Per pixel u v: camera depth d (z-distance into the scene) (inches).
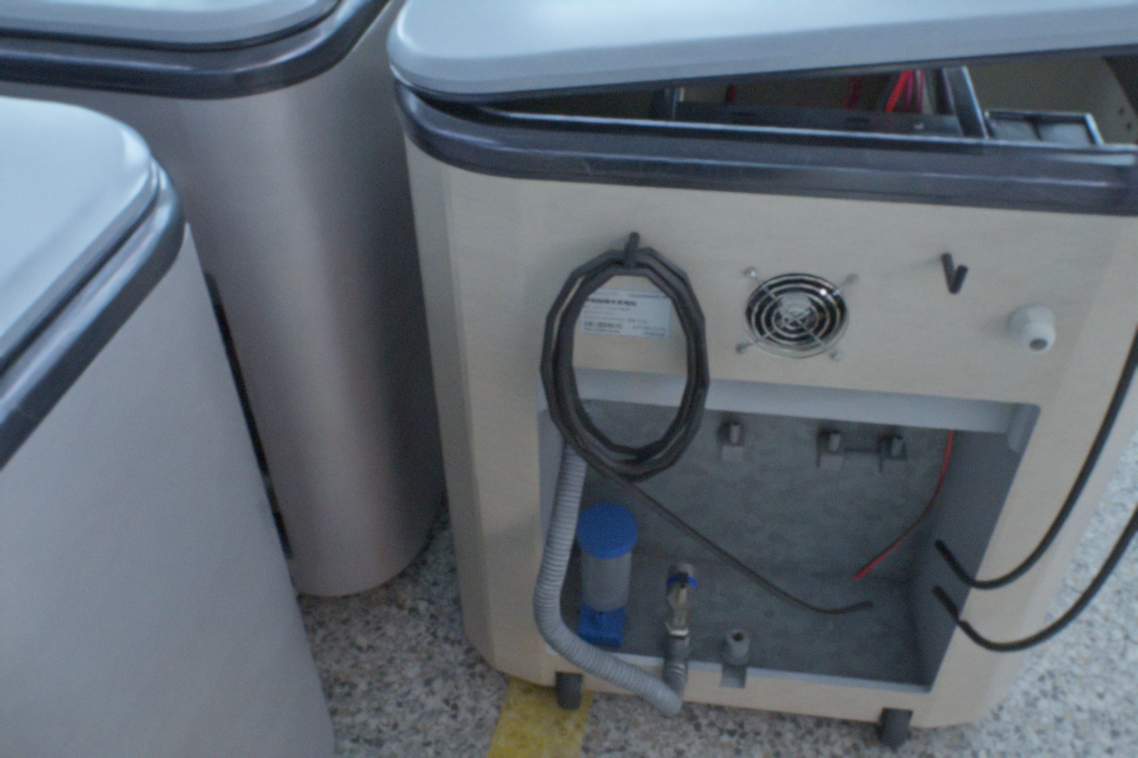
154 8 32.34
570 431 34.09
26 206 24.31
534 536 39.64
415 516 50.12
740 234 29.82
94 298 23.90
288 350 39.91
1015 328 30.17
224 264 37.31
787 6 27.70
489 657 46.48
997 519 36.03
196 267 28.41
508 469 37.69
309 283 38.34
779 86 41.45
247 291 38.00
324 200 36.81
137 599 27.27
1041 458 33.91
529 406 35.26
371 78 37.48
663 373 33.56
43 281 22.78
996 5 26.01
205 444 29.52
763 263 30.36
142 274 25.26
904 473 43.79
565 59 27.93
